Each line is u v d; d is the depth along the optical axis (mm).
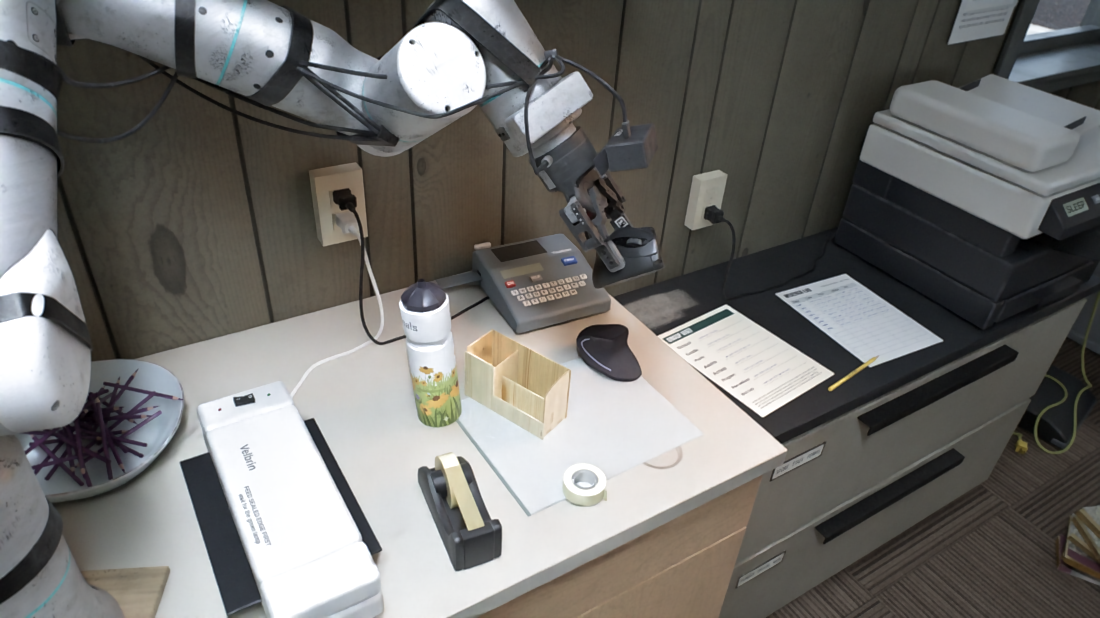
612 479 1013
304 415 1072
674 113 1481
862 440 1574
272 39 804
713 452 1067
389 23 1093
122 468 948
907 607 1933
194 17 764
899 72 1799
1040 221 1496
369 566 793
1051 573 2049
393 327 1251
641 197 1552
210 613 819
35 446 944
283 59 812
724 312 1636
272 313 1237
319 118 875
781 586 1768
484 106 885
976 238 1593
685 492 1004
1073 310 1868
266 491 864
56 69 636
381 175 1212
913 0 1691
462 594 858
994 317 1627
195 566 865
